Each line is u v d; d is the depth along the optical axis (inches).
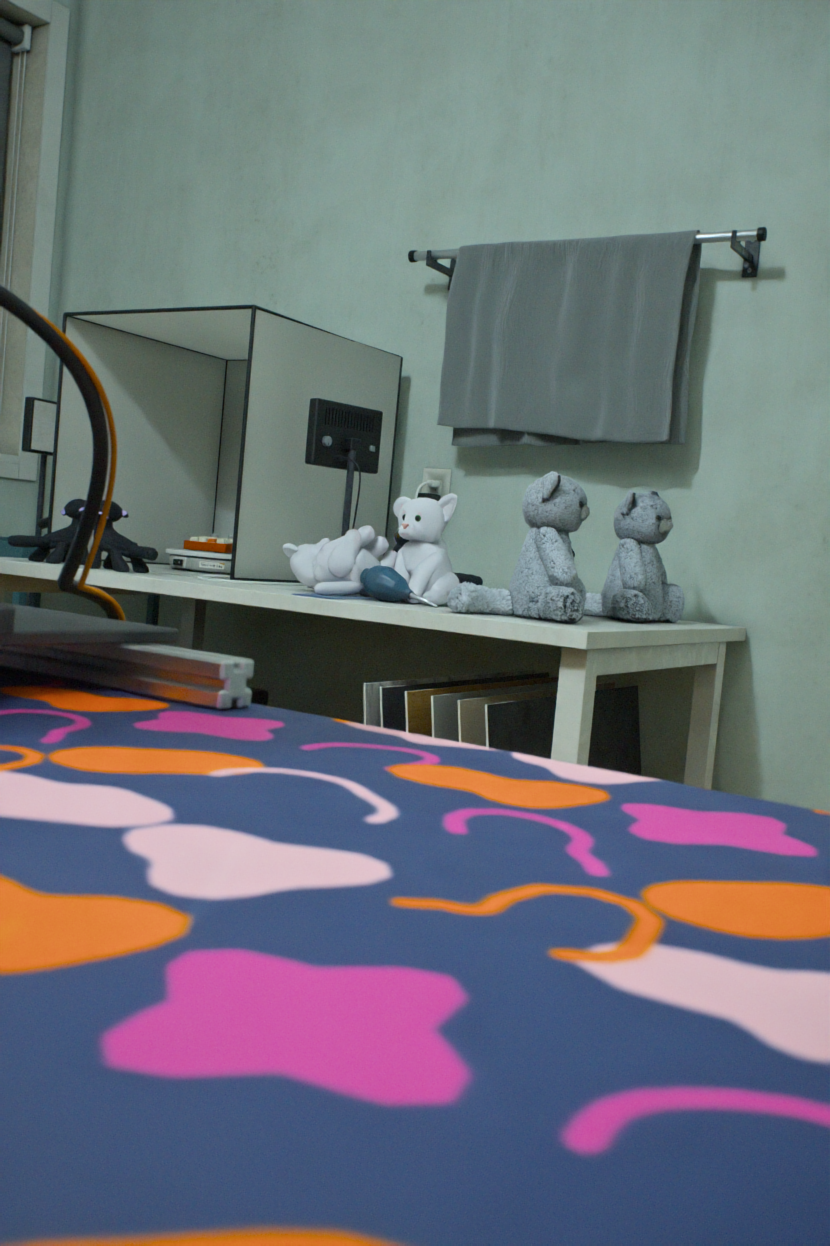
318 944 8.28
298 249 109.27
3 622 17.53
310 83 108.53
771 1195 5.44
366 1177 5.28
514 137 97.53
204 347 104.37
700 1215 5.22
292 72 109.62
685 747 89.92
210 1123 5.64
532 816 13.07
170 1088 5.95
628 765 83.36
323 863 10.38
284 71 110.12
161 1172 5.17
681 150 90.05
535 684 83.23
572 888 10.31
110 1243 4.63
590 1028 7.22
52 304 125.43
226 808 12.13
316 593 73.93
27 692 18.85
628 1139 5.85
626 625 72.62
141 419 102.21
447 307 95.28
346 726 18.33
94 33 123.26
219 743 15.84
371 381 97.02
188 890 9.25
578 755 63.98
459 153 100.27
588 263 88.65
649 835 12.65
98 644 20.09
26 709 17.19
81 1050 6.29
